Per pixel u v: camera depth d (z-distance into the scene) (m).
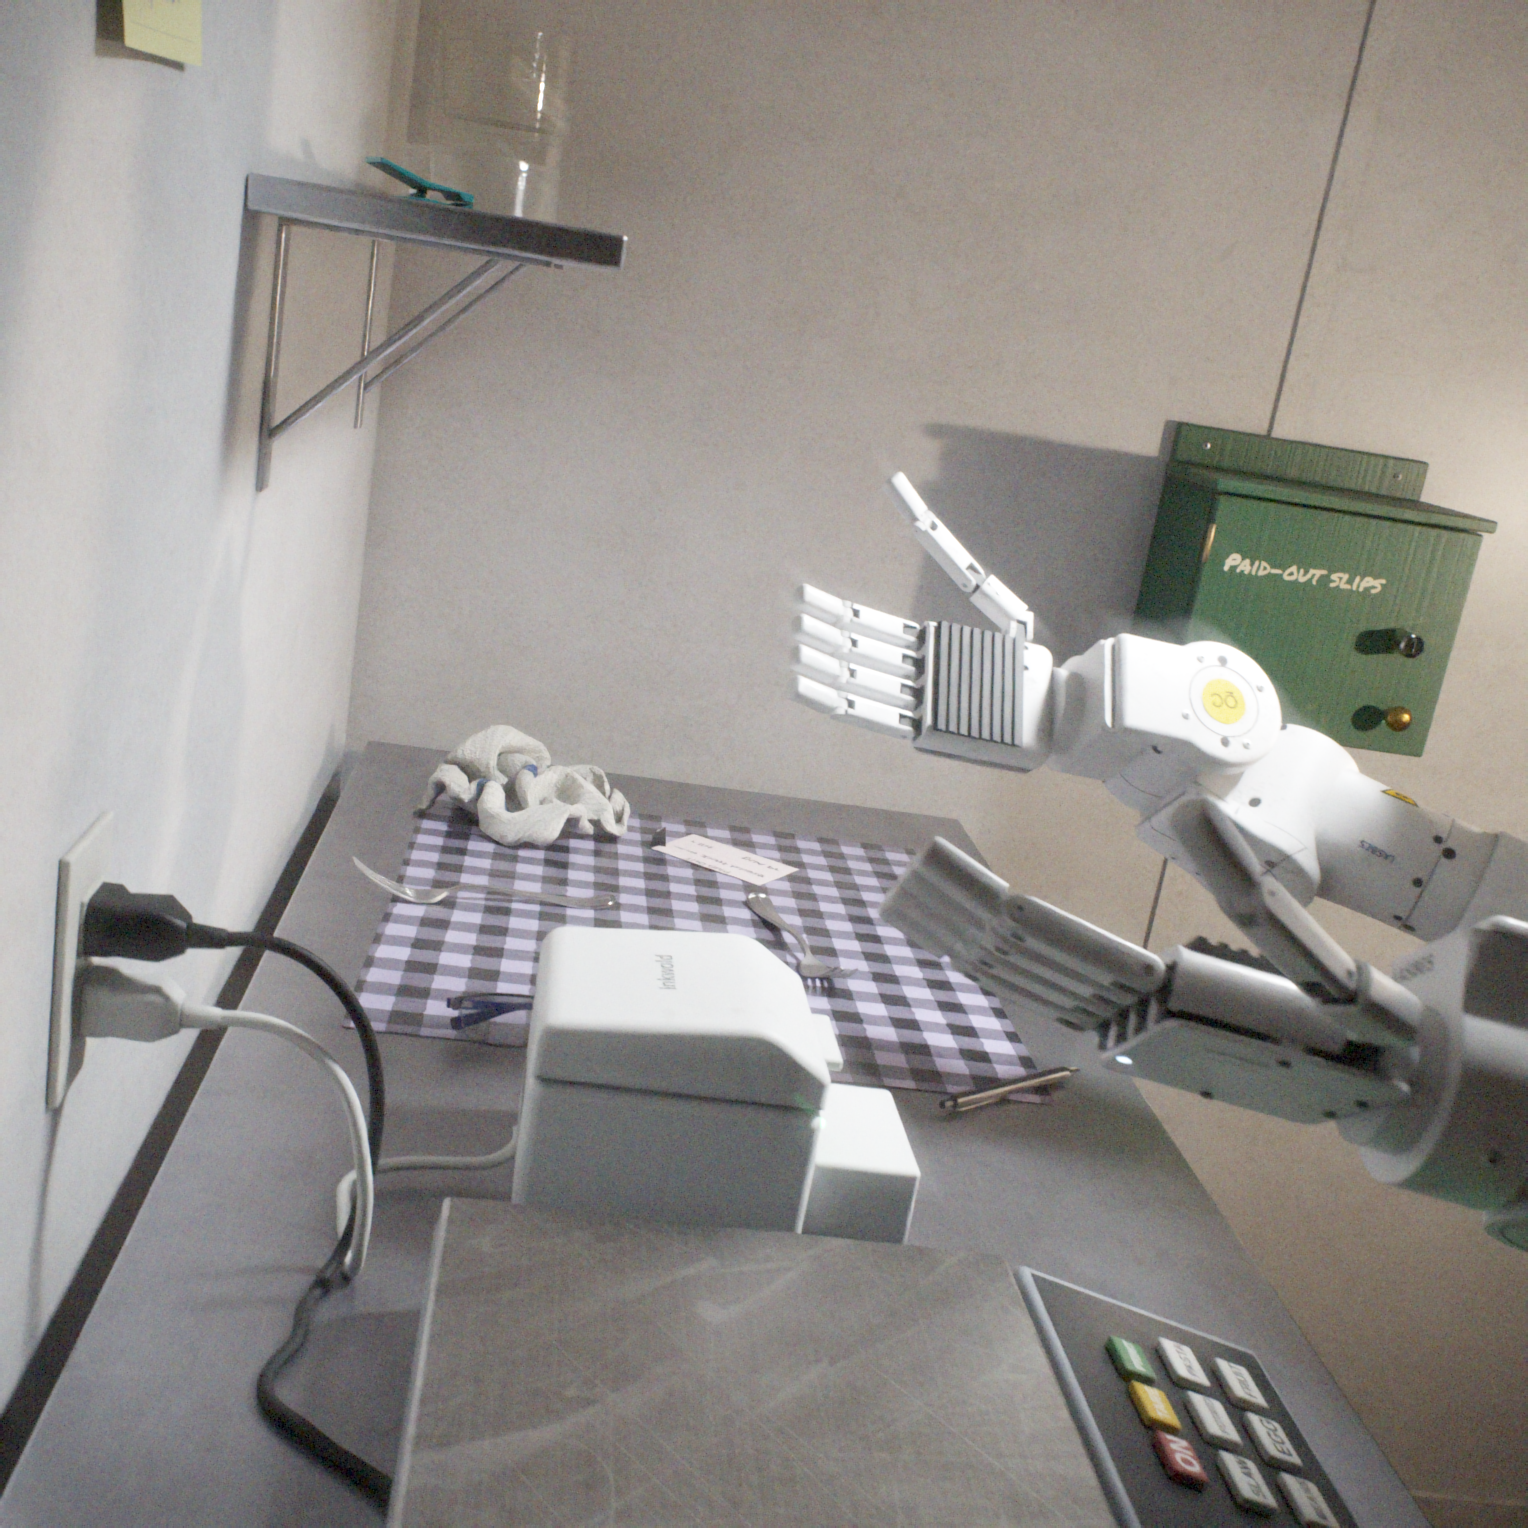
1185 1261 0.974
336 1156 0.938
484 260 1.644
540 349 1.671
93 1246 0.885
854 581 1.755
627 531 1.726
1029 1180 1.039
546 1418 0.652
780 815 1.700
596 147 1.621
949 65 1.620
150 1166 1.012
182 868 0.990
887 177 1.646
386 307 1.628
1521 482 1.770
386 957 1.207
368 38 1.286
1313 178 1.671
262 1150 0.932
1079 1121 1.130
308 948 1.203
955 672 1.049
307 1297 0.798
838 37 1.607
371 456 1.667
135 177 0.699
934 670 1.049
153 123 0.715
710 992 0.907
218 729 1.046
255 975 1.147
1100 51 1.625
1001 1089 1.137
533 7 1.584
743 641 1.765
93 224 0.649
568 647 1.756
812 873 1.538
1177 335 1.705
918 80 1.623
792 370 1.691
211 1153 0.920
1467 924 1.032
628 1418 0.660
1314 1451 0.779
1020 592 1.769
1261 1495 0.707
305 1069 1.029
